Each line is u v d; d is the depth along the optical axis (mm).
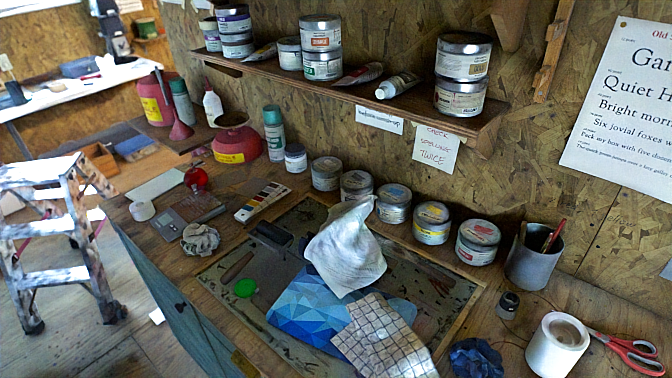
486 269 851
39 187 2806
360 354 676
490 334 715
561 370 610
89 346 1675
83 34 2853
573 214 762
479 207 917
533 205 815
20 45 2561
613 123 630
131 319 1796
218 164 1280
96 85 2539
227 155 1245
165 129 1460
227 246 945
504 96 742
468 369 623
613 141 643
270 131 1202
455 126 661
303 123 1225
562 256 826
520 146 770
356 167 1155
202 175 1115
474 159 860
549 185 768
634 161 636
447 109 690
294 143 1221
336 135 1144
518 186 818
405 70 849
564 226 788
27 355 1636
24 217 2498
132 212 1020
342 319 744
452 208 977
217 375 1260
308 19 830
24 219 2479
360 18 879
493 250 834
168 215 1025
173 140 1379
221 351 946
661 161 607
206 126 1466
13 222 2455
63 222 1618
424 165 970
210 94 1386
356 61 951
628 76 583
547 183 769
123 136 3197
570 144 696
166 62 3473
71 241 2177
